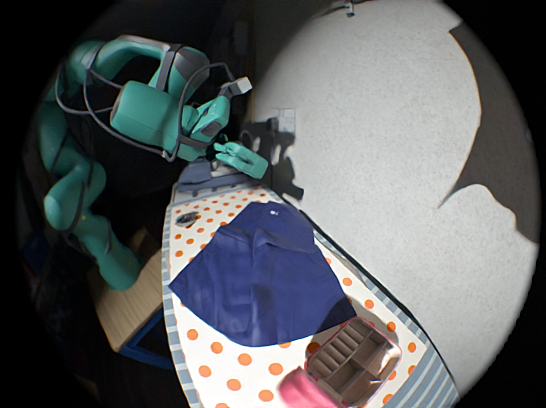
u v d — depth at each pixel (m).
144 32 0.545
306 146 0.429
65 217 0.128
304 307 0.204
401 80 0.153
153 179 2.382
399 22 0.081
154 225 1.639
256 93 0.597
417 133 0.171
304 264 0.275
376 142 0.247
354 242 0.359
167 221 0.367
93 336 0.364
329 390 0.085
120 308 0.263
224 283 0.234
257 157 0.255
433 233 0.182
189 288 0.218
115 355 0.368
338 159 0.344
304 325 0.181
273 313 0.191
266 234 0.305
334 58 0.240
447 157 0.137
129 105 0.120
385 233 0.276
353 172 0.317
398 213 0.242
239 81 0.212
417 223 0.209
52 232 0.450
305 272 0.260
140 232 0.559
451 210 0.147
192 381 0.099
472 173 0.104
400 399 0.055
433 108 0.129
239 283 0.237
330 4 0.147
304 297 0.219
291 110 0.423
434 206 0.175
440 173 0.155
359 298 0.213
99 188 0.261
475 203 0.106
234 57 0.566
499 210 0.065
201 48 1.510
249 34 0.462
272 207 0.406
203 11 0.615
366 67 0.194
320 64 0.278
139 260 0.424
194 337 0.154
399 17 0.072
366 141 0.265
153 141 0.183
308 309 0.202
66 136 0.113
